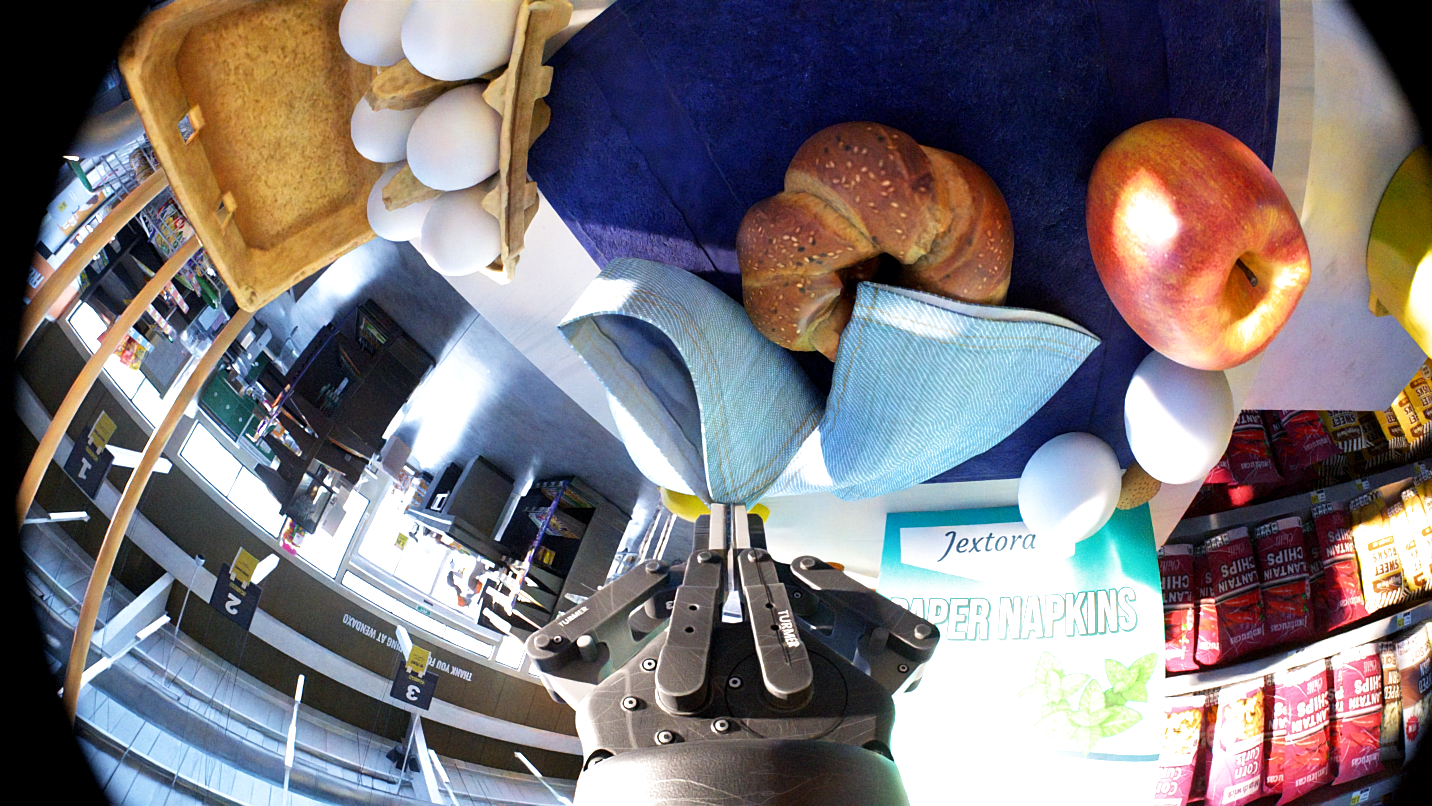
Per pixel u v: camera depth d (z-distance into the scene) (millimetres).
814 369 222
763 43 94
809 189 118
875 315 140
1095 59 58
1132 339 135
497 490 3529
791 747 55
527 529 3294
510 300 241
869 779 52
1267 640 325
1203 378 92
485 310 255
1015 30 64
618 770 53
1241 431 571
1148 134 51
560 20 80
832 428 206
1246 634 371
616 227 174
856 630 118
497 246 145
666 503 329
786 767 51
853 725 80
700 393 140
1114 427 182
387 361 1866
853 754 57
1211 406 90
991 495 282
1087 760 141
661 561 140
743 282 158
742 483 189
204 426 2806
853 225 119
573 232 181
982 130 99
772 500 382
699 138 131
